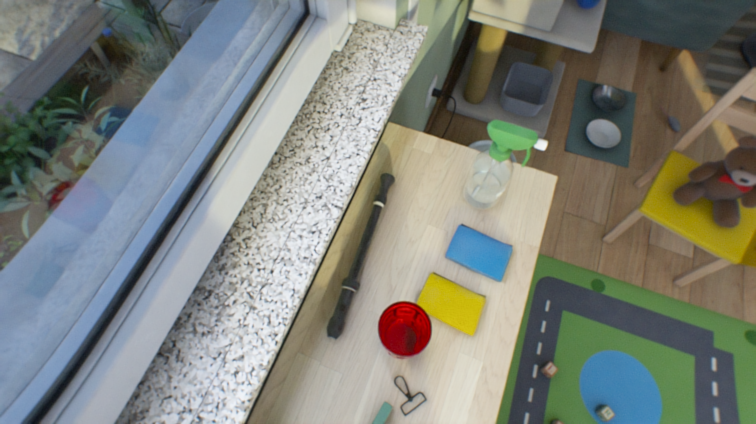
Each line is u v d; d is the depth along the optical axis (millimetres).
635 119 1908
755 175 1250
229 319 615
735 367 1486
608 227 1693
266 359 593
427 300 813
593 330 1525
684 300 1579
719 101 1353
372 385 771
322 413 751
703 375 1472
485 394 767
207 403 570
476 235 867
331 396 762
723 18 1707
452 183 941
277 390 765
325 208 688
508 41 2089
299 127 751
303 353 791
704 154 1838
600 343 1507
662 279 1610
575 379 1458
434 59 1430
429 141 985
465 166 959
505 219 907
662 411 1423
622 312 1553
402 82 799
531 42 2089
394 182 925
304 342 799
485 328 814
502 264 841
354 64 811
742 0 1648
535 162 1811
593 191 1758
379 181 941
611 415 1383
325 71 803
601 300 1570
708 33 1763
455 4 1458
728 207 1360
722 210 1364
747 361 1495
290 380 772
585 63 2037
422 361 788
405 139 987
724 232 1384
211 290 631
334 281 847
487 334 809
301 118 759
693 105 1943
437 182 941
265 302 625
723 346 1512
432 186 937
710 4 1681
